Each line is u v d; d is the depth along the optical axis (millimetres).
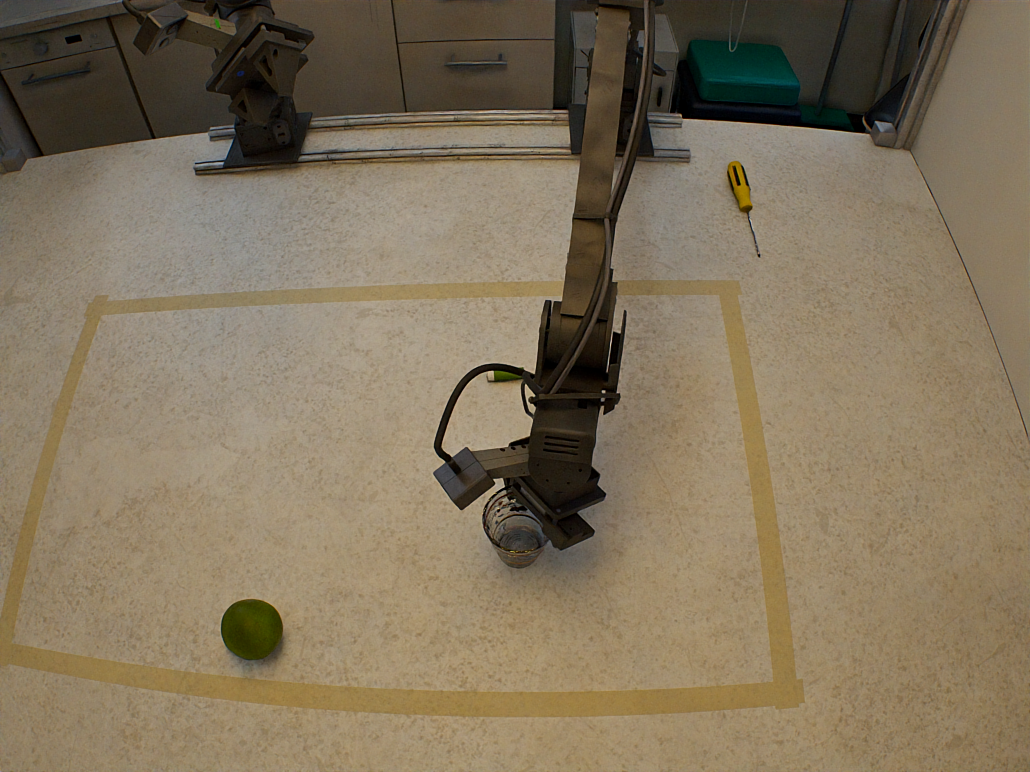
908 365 1022
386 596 852
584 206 689
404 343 1043
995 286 1038
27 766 714
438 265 1119
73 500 910
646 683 796
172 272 1124
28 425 973
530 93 2043
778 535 887
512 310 1073
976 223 1081
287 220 1178
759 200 1199
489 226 1162
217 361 1030
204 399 996
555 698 788
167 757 737
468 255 1130
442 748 758
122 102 1979
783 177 1232
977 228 1080
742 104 2346
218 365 1026
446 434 966
